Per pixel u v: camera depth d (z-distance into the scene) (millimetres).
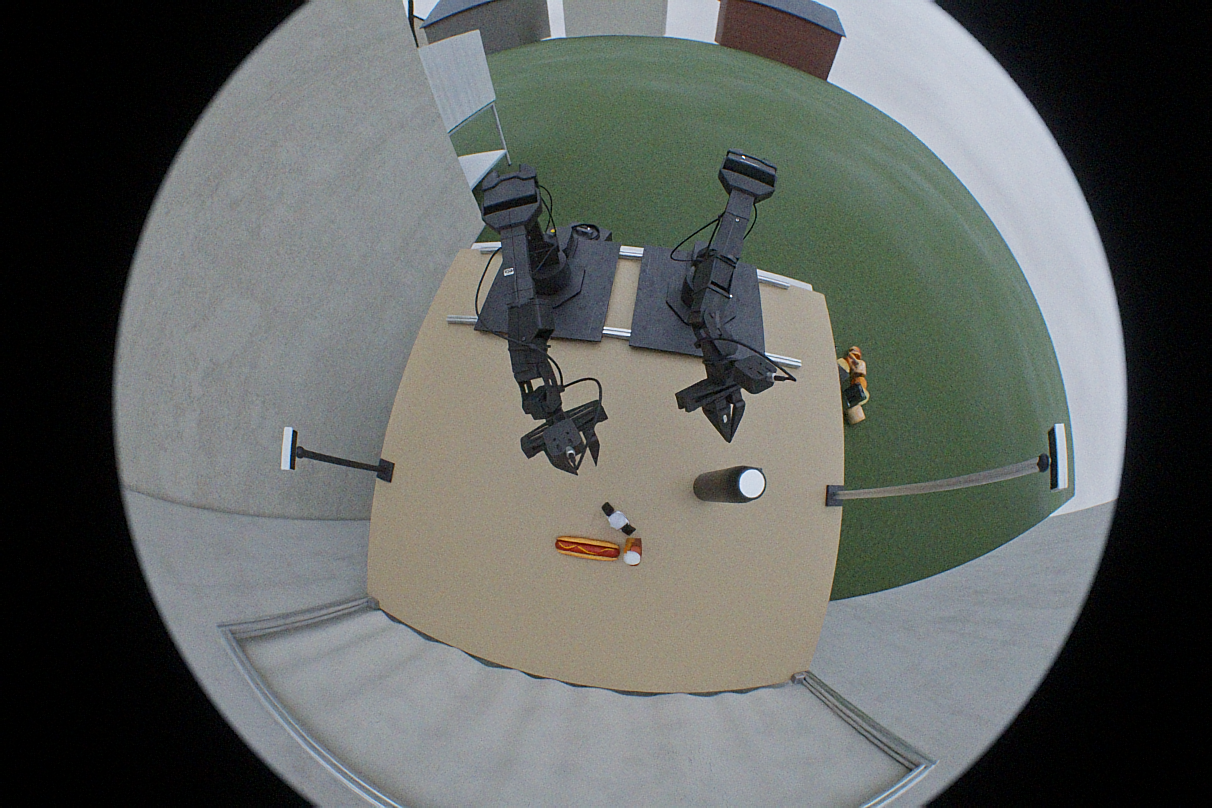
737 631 558
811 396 742
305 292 752
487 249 884
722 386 416
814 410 729
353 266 1005
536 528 646
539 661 536
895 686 306
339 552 770
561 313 787
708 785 175
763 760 214
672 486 676
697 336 457
